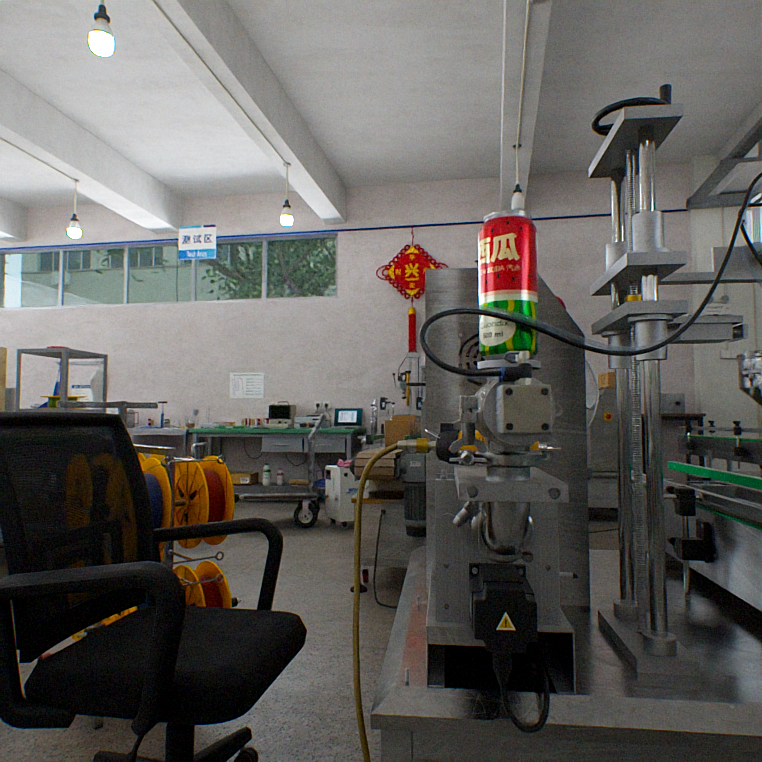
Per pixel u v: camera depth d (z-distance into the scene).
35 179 7.104
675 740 0.827
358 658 0.928
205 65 4.014
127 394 7.680
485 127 5.819
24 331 7.999
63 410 4.540
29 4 4.122
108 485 1.578
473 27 4.343
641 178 1.028
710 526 1.378
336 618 2.848
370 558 3.287
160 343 7.638
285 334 7.347
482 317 0.713
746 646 1.066
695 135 5.998
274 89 4.927
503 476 0.715
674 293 6.575
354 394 7.150
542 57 3.953
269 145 5.172
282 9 4.155
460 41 4.502
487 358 0.713
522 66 4.025
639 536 1.075
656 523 0.988
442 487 0.932
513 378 0.575
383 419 7.070
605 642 1.081
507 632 0.780
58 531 1.374
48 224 8.027
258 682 1.215
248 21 4.280
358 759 1.674
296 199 7.421
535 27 3.652
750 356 4.088
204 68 4.077
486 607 0.784
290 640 1.415
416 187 7.158
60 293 8.027
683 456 6.465
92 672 1.191
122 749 1.728
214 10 3.882
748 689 0.897
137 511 1.644
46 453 1.422
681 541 1.392
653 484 0.992
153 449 2.113
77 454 1.521
